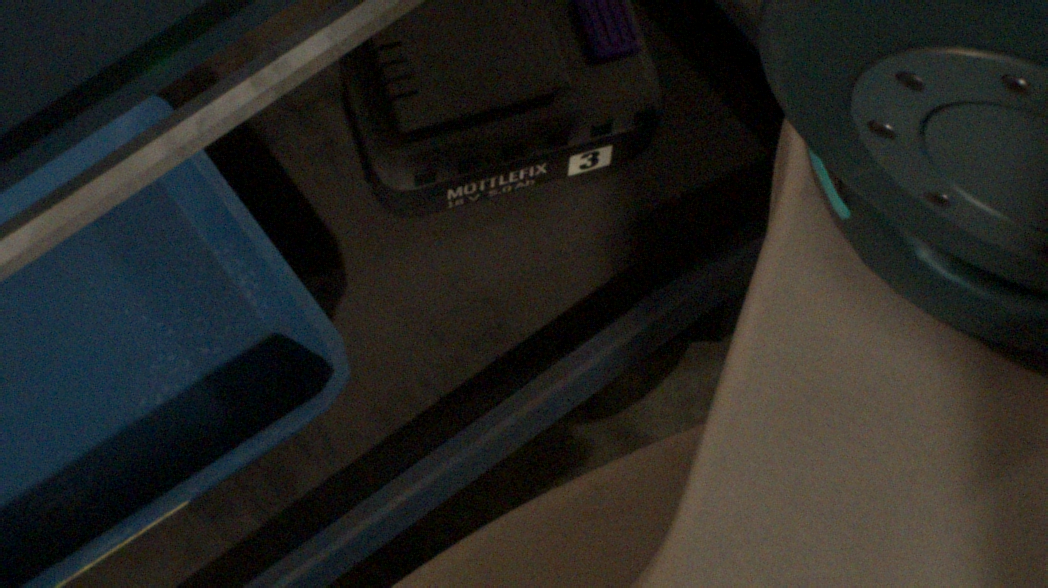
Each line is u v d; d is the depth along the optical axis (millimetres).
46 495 1288
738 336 607
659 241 1344
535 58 1291
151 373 1310
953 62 506
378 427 1307
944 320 596
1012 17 488
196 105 720
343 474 1299
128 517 1242
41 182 1328
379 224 1343
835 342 606
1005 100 509
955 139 528
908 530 591
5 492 1288
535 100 1295
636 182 1354
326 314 1326
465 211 1347
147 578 1279
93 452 1295
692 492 594
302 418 1260
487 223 1345
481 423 1288
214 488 1295
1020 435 599
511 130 1291
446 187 1315
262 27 1379
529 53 1291
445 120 1280
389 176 1299
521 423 1295
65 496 1288
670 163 1358
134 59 757
